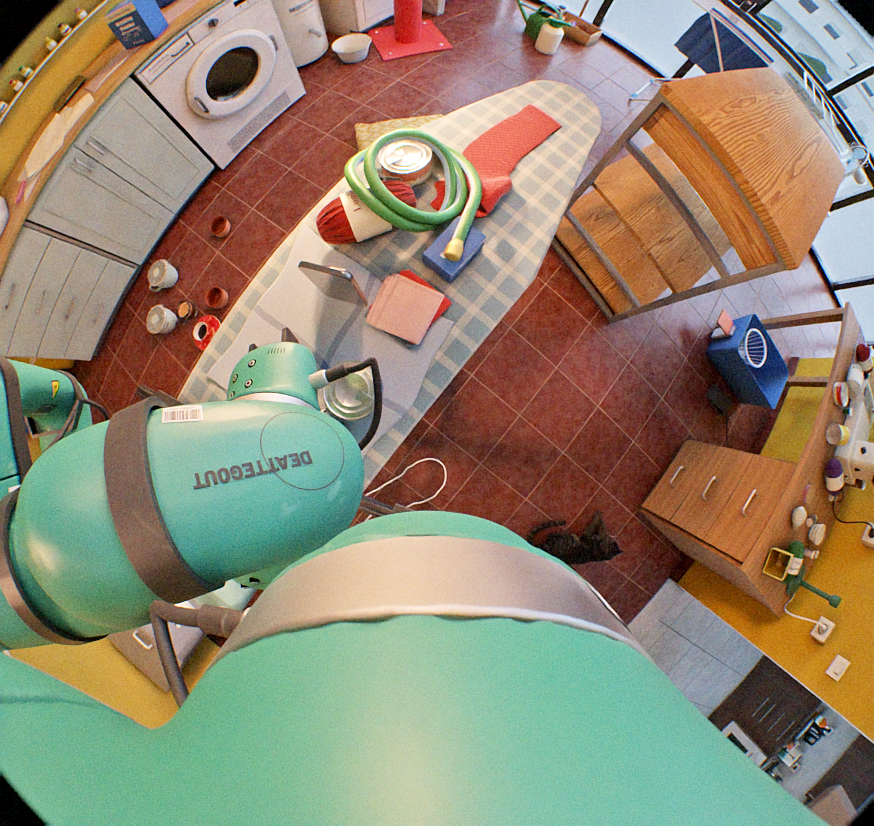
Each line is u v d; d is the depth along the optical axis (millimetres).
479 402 1436
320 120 1265
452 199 498
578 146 521
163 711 796
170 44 421
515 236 531
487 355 1424
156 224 1107
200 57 574
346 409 497
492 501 1476
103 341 1269
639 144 1378
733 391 1517
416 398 543
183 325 1312
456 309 535
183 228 1262
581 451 1485
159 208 1056
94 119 420
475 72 1287
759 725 1281
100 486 78
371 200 417
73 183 536
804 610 762
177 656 878
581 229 1150
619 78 1327
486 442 1452
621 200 934
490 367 1428
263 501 117
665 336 1472
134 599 79
